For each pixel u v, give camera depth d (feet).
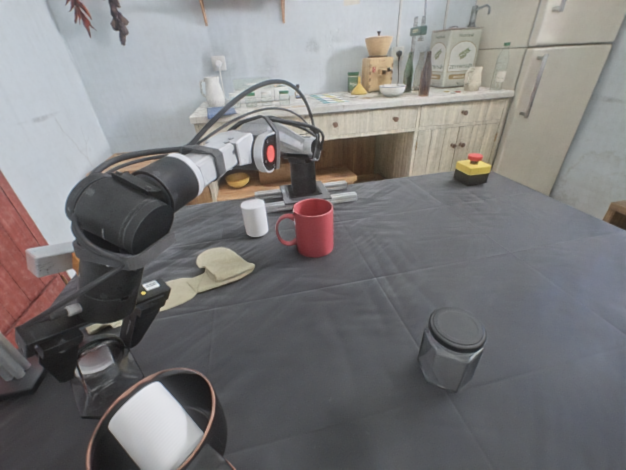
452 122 5.848
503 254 1.875
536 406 1.082
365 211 2.466
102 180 0.876
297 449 0.999
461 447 0.982
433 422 1.052
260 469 0.955
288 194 2.630
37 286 4.067
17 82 4.256
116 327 1.500
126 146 6.650
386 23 6.459
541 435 1.001
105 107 6.187
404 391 1.152
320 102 5.538
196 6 5.645
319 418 1.081
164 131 6.654
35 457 1.014
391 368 1.238
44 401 1.183
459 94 5.609
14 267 3.754
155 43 5.810
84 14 5.212
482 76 6.596
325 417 1.083
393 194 2.731
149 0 5.464
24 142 4.218
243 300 1.625
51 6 5.239
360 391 1.160
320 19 6.169
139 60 5.898
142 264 0.855
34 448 1.038
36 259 0.980
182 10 5.633
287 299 1.617
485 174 2.804
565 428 1.016
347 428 1.048
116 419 0.867
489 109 5.869
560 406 1.078
